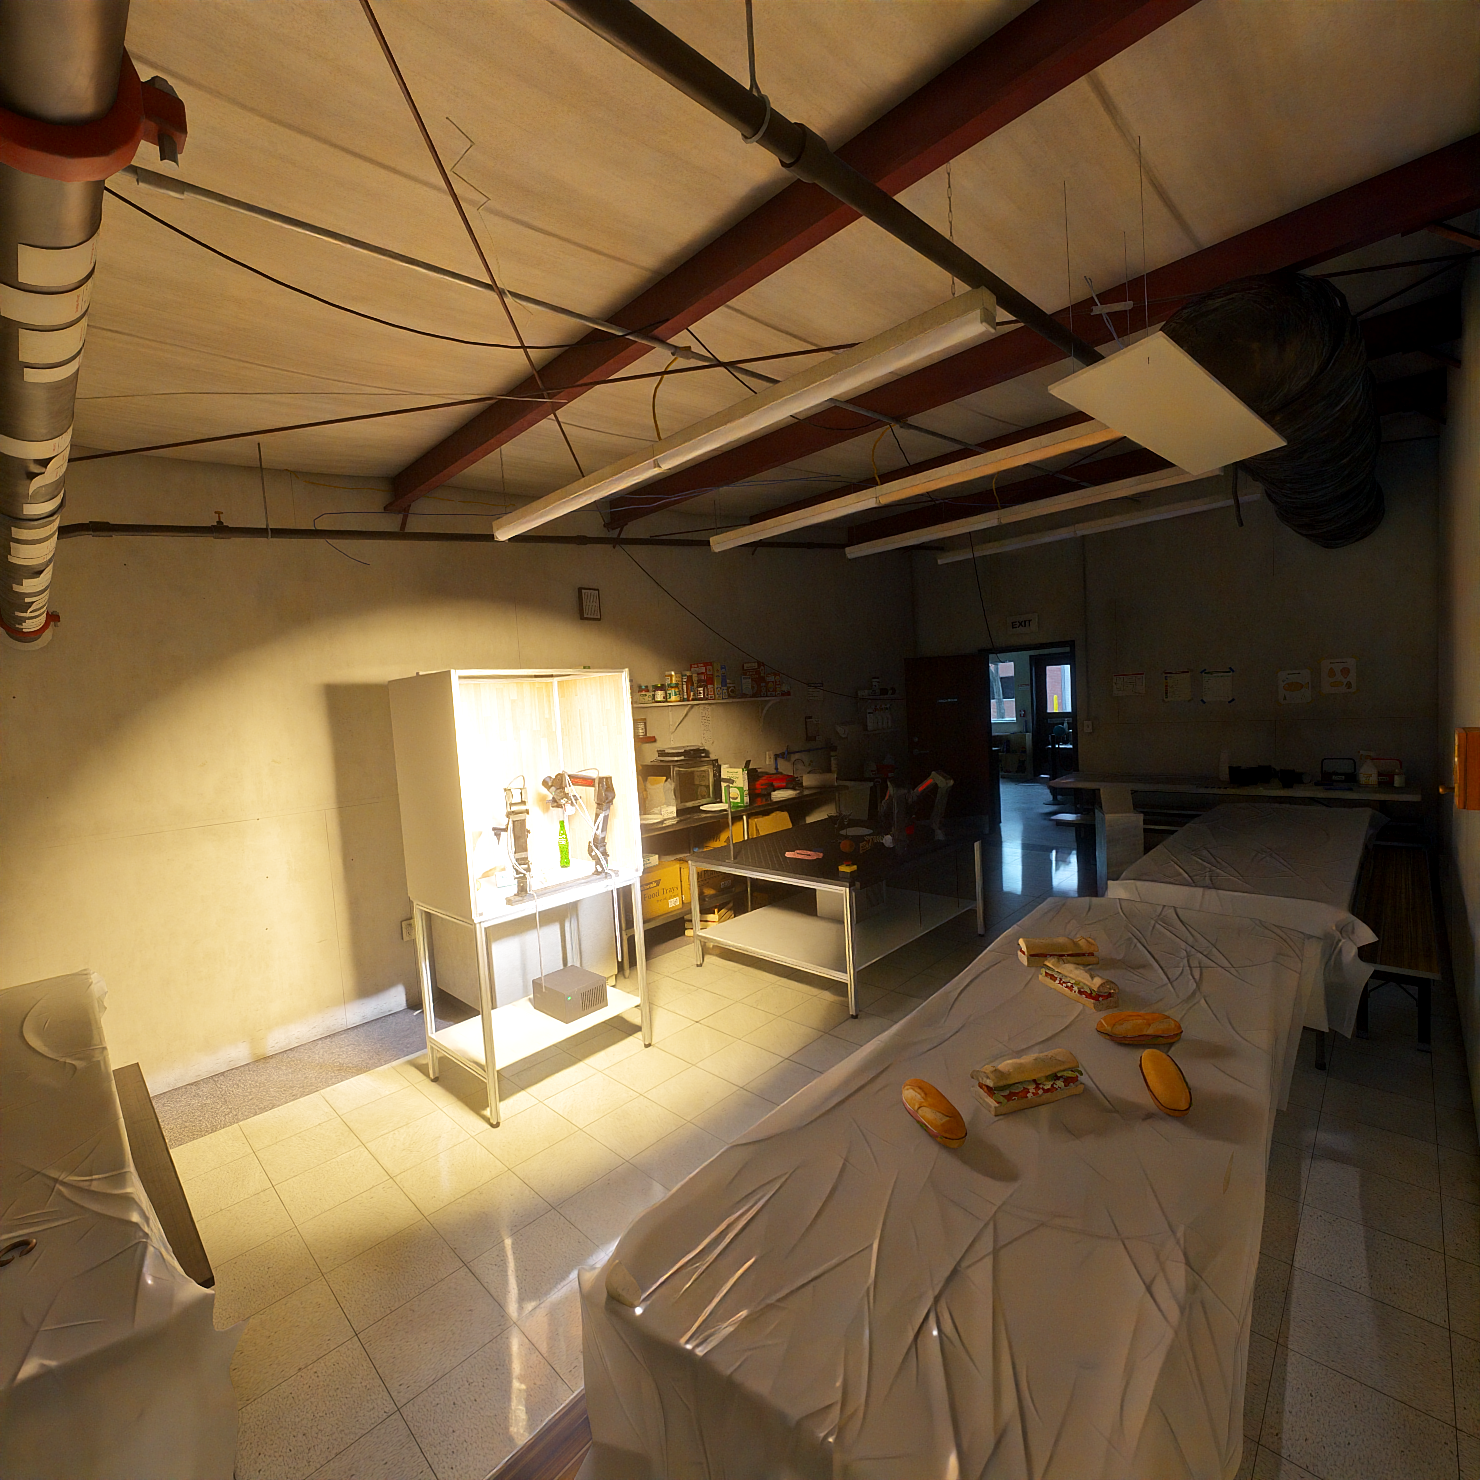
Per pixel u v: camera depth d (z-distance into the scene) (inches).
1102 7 53.55
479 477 160.31
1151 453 207.28
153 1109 89.33
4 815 113.00
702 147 67.21
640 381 118.53
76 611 119.13
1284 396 89.61
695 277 86.00
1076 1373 35.79
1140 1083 61.10
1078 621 272.95
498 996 140.40
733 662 235.68
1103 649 267.59
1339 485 139.93
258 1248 87.33
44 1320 43.17
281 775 140.86
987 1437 33.00
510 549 176.93
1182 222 89.77
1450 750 150.29
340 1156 105.05
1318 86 67.86
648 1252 45.44
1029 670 482.07
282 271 78.03
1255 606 233.77
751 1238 46.18
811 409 143.25
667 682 209.89
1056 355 111.02
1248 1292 45.47
